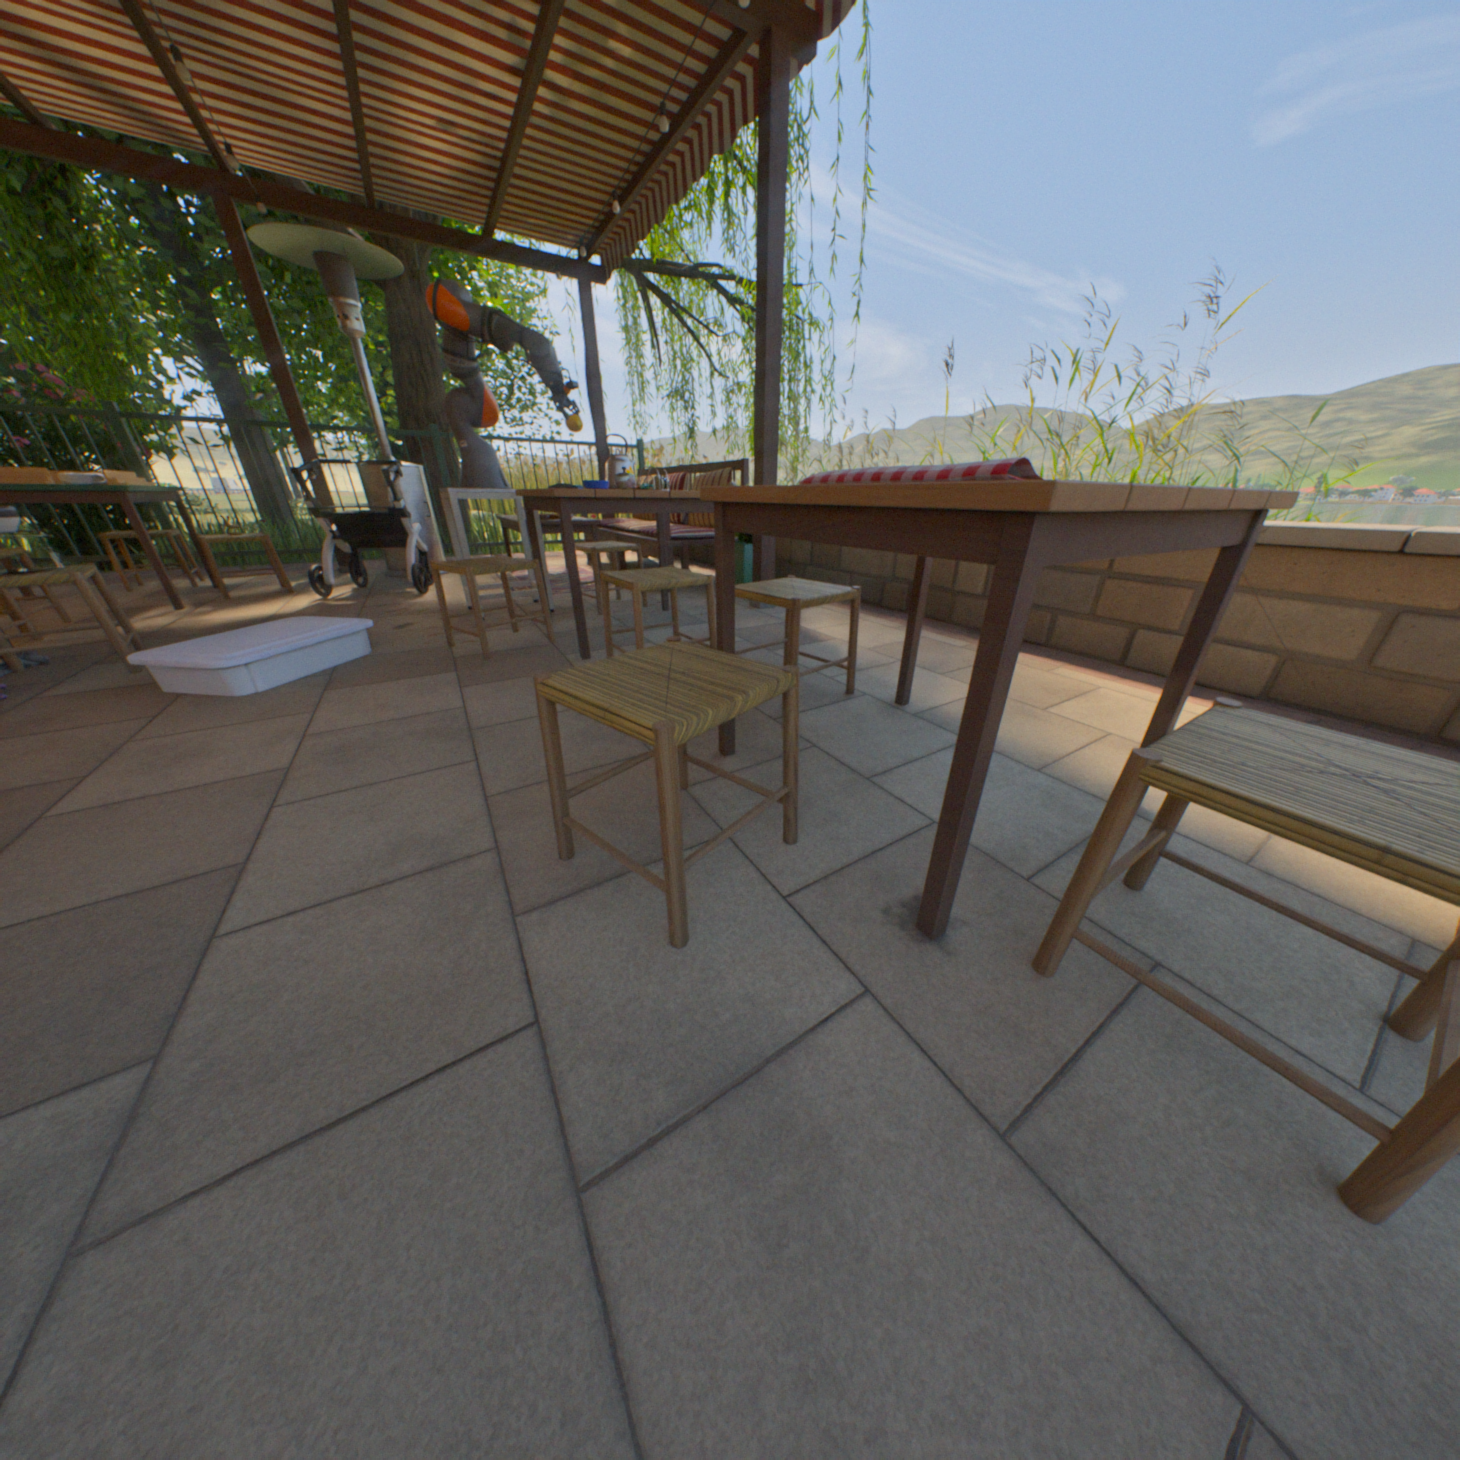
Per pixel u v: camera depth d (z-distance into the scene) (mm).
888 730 1408
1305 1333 395
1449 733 1334
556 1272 422
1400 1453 346
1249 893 713
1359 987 677
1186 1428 354
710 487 974
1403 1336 394
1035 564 506
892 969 696
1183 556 1722
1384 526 1407
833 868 883
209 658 1535
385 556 3818
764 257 2227
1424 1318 403
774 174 2104
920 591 1413
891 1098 546
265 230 2929
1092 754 1288
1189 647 914
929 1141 510
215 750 1260
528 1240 440
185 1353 380
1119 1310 405
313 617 2046
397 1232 443
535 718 1458
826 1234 445
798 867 885
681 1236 443
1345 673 1472
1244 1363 381
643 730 605
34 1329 390
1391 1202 441
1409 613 1349
